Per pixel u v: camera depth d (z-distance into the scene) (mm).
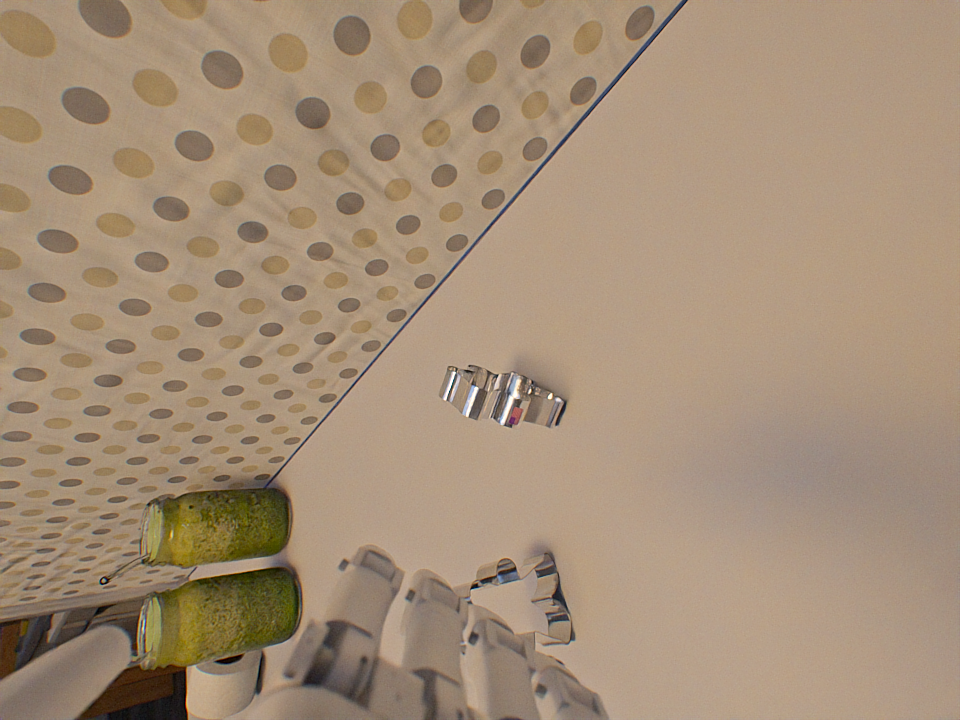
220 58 300
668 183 356
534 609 395
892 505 247
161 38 283
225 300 457
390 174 404
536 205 448
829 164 285
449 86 360
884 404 254
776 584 278
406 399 557
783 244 297
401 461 549
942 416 238
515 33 344
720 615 297
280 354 546
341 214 421
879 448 253
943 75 253
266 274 448
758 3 326
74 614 2095
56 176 325
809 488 273
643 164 373
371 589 118
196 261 413
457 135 394
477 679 121
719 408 312
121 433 570
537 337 428
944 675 227
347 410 649
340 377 620
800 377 282
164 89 304
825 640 259
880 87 272
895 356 253
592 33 361
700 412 320
